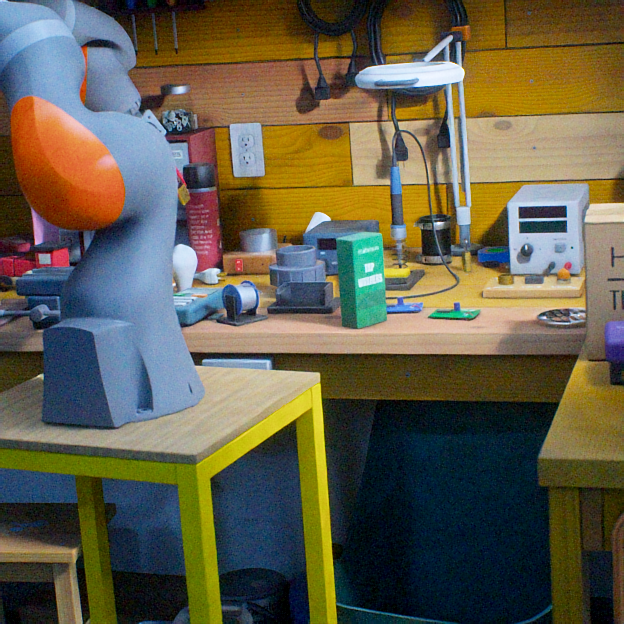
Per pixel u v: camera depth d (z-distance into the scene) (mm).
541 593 2829
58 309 2545
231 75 3161
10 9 2252
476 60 3010
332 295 2658
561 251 2764
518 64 2989
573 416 1938
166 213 2228
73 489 3526
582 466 1779
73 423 2184
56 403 2189
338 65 3091
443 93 3045
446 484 2885
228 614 2879
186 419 2183
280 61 3125
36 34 2225
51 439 2133
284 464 3358
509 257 2932
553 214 2755
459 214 3024
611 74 2943
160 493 3464
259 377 2380
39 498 3558
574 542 1826
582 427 1891
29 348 2637
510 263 2801
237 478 3399
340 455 3315
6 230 3395
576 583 1838
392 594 2920
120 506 3501
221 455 2093
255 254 2977
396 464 2895
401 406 2872
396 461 2894
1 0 2280
